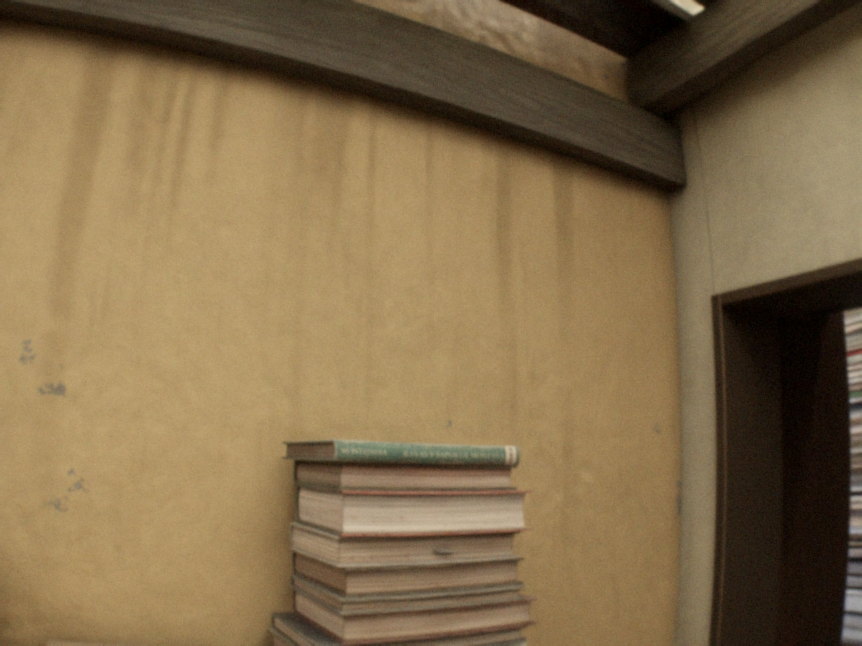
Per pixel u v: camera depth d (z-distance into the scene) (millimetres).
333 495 592
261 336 731
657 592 958
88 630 579
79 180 655
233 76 763
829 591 1158
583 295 974
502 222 922
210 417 688
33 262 619
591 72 1076
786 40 872
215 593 653
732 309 1008
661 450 1005
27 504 575
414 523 595
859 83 809
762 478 988
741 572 932
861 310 1875
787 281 892
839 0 770
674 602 974
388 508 588
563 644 857
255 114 770
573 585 881
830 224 847
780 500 1008
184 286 697
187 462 667
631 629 921
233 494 685
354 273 800
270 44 747
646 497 974
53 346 617
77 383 624
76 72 667
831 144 851
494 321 887
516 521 639
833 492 1200
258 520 692
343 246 799
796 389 1168
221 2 724
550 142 962
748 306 998
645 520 966
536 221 953
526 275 927
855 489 1765
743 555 939
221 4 723
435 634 582
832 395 1243
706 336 1021
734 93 1011
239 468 693
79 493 605
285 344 743
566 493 899
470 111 883
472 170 912
